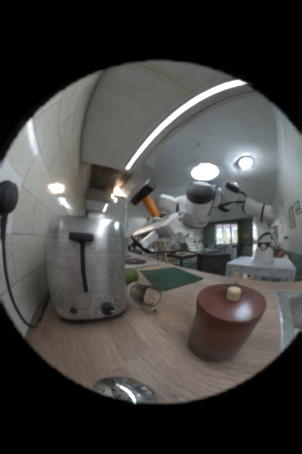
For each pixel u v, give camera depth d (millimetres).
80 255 110
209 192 262
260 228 468
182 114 160
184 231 6321
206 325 66
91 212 1210
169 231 223
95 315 107
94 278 120
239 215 5128
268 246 396
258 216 452
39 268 109
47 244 85
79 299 98
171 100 111
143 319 143
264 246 417
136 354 62
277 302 80
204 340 59
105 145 277
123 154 351
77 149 217
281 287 120
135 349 71
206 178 1348
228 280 303
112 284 138
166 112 158
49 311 70
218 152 1304
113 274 142
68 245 103
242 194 508
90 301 108
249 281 249
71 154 190
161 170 2129
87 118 123
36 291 73
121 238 169
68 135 106
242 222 5311
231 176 1915
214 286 123
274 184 1427
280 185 1146
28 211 72
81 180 485
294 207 695
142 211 4499
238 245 5455
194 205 302
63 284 88
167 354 65
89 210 1191
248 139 729
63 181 216
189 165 1863
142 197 301
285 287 106
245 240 5075
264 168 1147
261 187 1864
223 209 565
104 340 74
